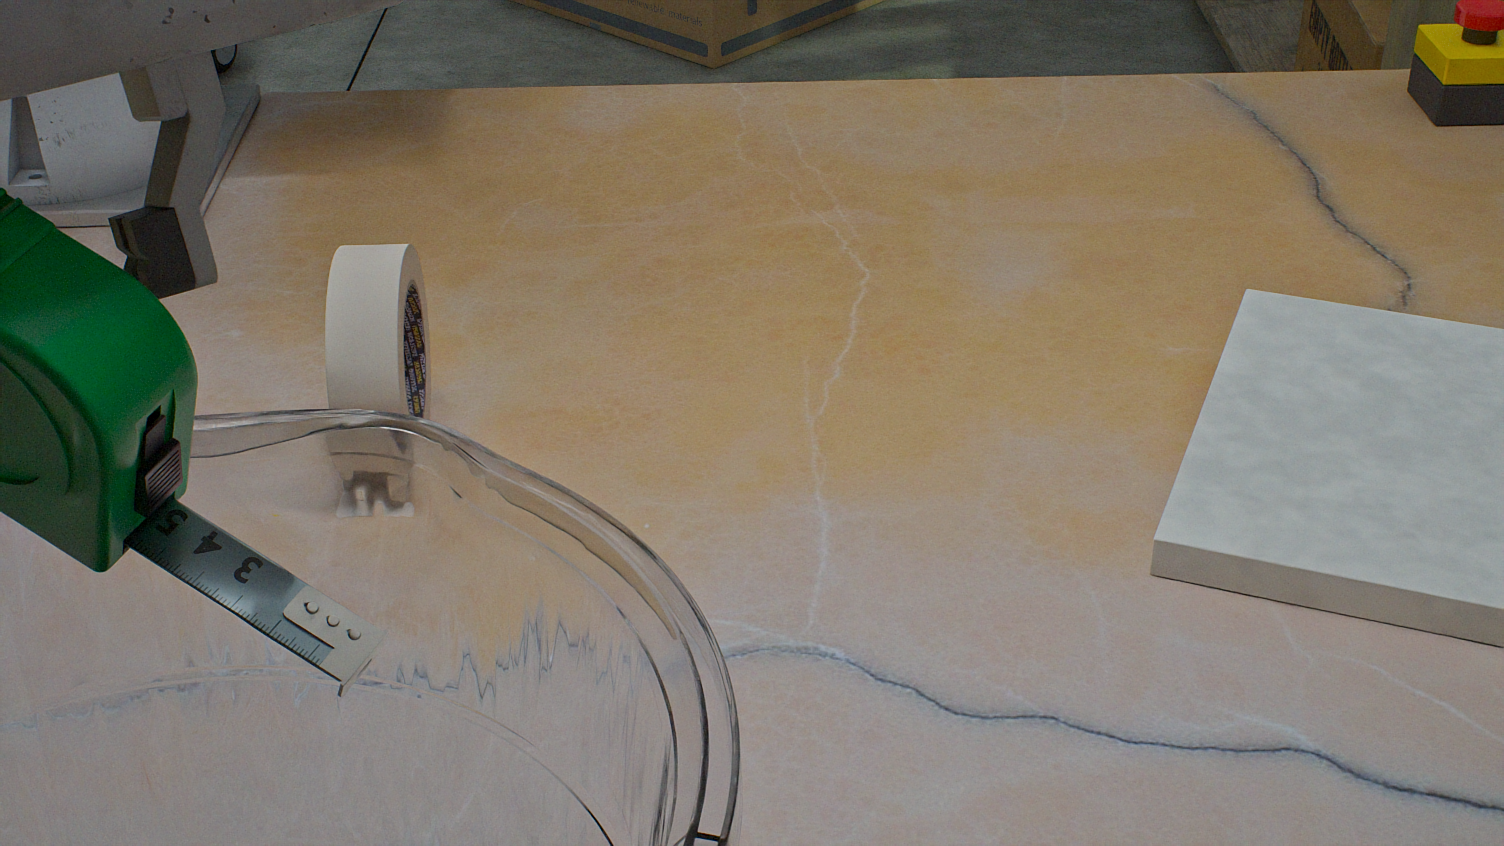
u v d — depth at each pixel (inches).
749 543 39.08
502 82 135.52
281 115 58.07
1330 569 36.68
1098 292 48.07
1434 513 38.23
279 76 136.83
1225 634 36.44
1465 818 32.21
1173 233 50.82
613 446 42.22
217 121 15.90
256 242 50.84
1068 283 48.49
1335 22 98.07
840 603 37.36
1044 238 50.64
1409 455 40.02
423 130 57.02
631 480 41.08
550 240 50.79
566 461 41.73
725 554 38.77
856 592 37.66
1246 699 34.84
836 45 141.03
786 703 34.86
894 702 34.86
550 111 58.15
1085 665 35.70
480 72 137.15
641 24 140.56
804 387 44.28
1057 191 53.07
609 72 136.94
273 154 55.64
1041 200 52.59
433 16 146.91
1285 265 49.22
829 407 43.53
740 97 58.95
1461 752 33.60
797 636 36.50
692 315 47.24
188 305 47.90
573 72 136.99
